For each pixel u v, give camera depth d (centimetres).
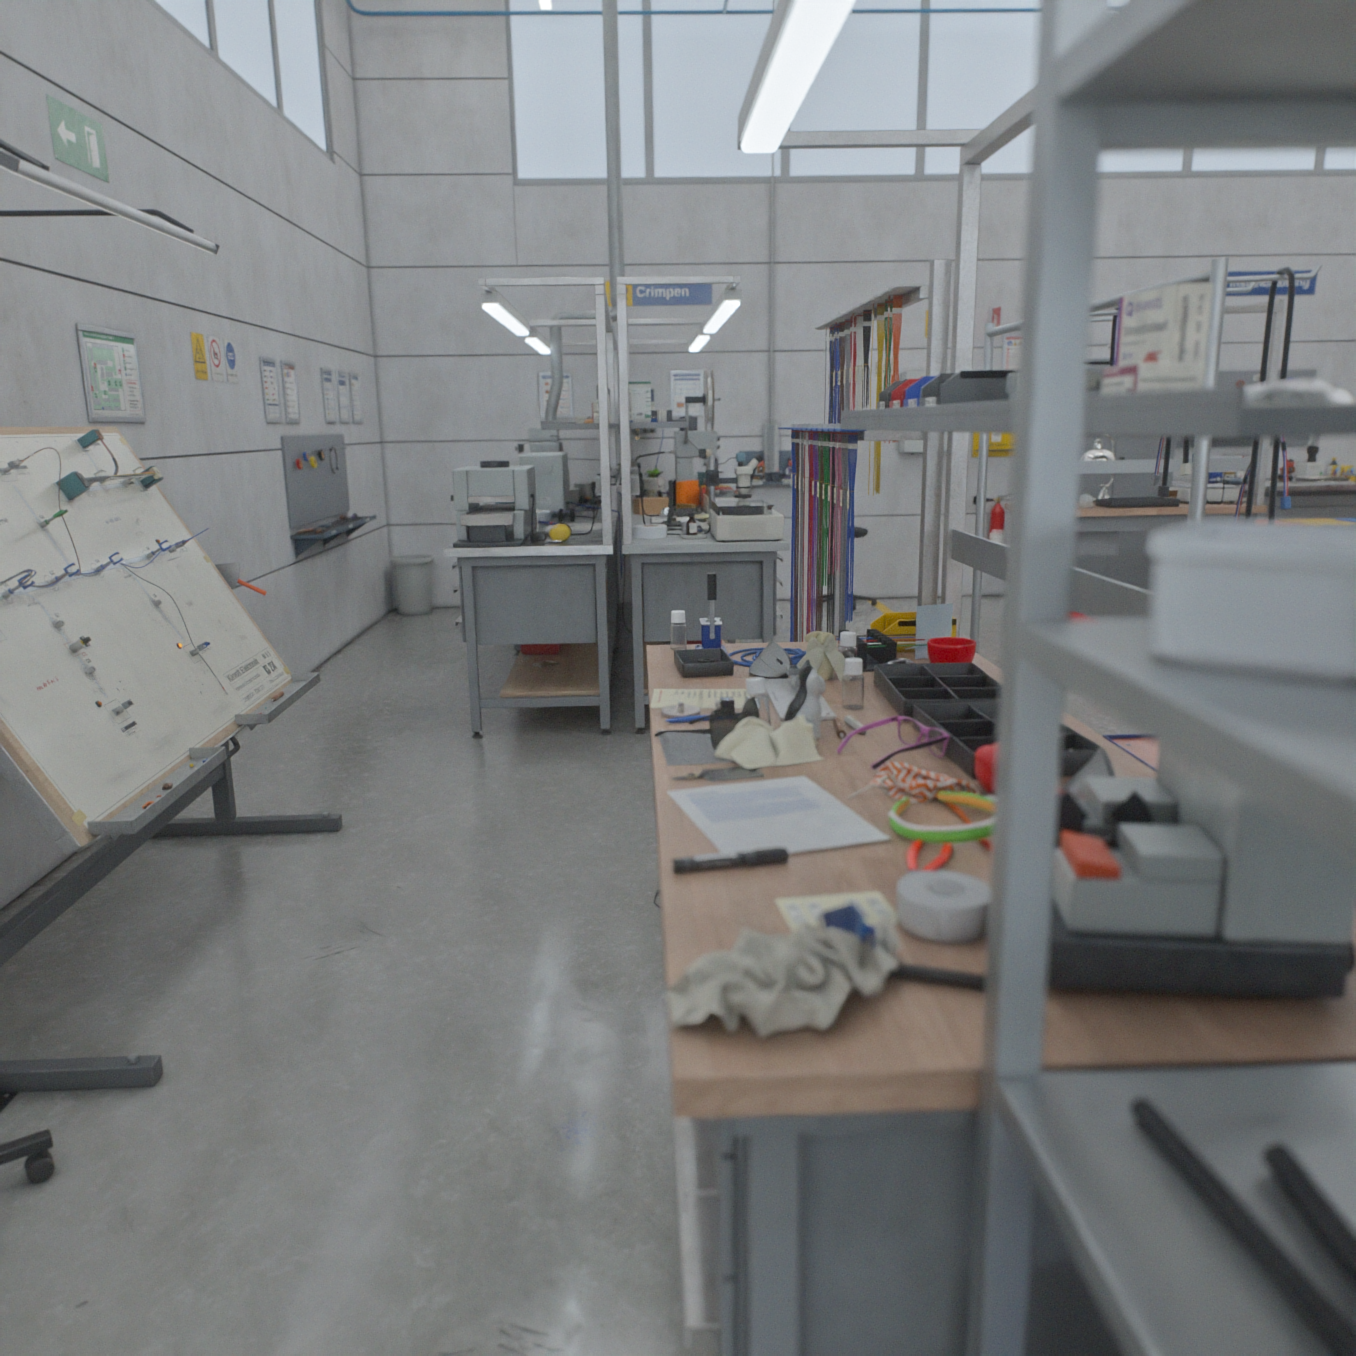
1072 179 71.4
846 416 242.2
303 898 338.1
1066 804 108.7
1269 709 53.5
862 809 151.1
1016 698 79.2
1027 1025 85.1
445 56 787.0
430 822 400.7
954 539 254.5
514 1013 269.9
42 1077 241.3
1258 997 101.2
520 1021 266.2
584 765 464.5
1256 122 71.0
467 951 302.0
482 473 501.3
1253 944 98.7
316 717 549.2
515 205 810.9
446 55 786.9
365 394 800.1
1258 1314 63.3
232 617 360.5
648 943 304.8
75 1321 179.5
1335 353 857.1
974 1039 95.0
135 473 337.0
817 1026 95.9
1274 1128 79.6
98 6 408.7
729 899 123.3
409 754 484.4
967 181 238.8
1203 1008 99.5
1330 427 86.4
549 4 759.9
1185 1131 79.4
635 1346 172.7
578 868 356.9
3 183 343.8
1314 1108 81.8
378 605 823.3
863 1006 100.5
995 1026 85.7
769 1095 90.9
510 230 814.6
